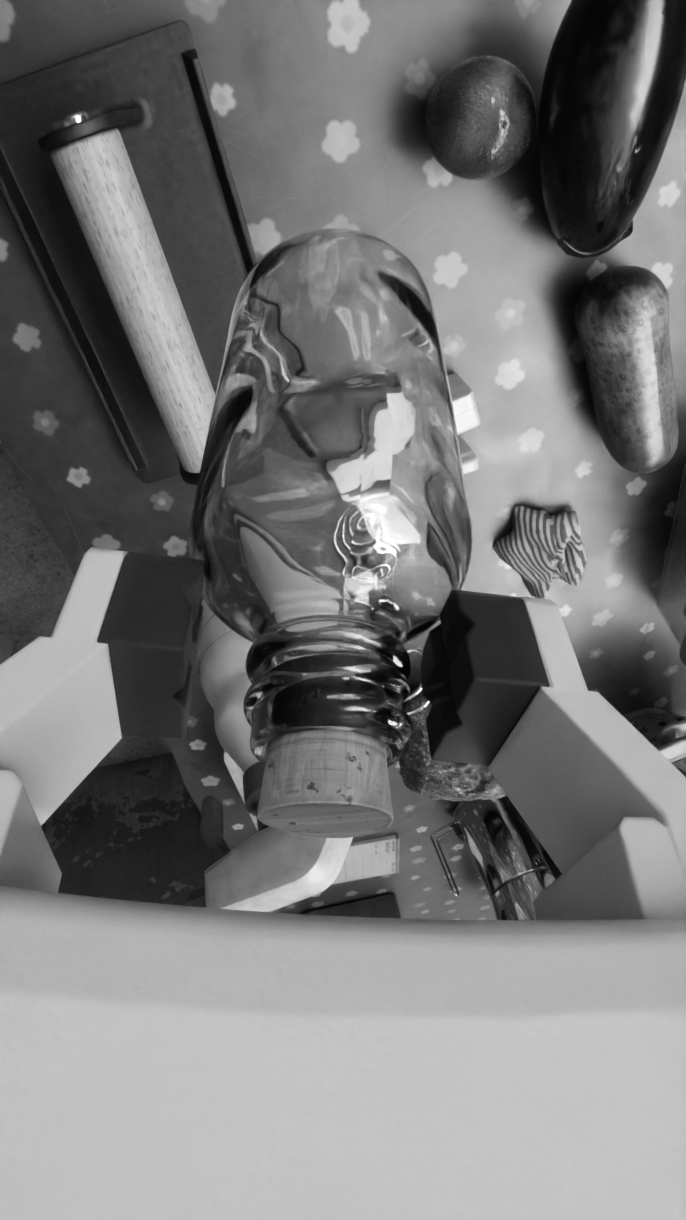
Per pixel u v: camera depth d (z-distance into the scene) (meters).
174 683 0.071
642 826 0.058
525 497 0.461
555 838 0.075
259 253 0.324
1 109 0.254
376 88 0.277
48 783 0.067
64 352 0.342
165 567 0.075
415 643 0.549
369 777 0.065
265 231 0.317
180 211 0.296
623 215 0.279
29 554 1.297
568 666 0.074
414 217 0.322
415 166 0.304
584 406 0.416
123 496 0.412
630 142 0.237
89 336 0.331
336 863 0.304
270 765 0.068
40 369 0.346
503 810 0.697
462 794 0.579
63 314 0.313
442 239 0.331
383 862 0.814
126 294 0.259
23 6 0.239
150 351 0.278
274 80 0.270
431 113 0.261
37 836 0.057
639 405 0.366
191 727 0.579
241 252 0.314
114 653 0.068
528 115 0.252
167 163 0.280
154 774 1.764
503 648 0.074
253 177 0.298
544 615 0.080
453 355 0.380
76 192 0.230
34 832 0.056
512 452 0.434
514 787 0.080
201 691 0.549
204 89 0.256
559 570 0.477
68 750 0.068
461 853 0.847
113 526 0.426
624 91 0.220
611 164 0.247
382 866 0.821
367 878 0.853
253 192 0.302
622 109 0.225
